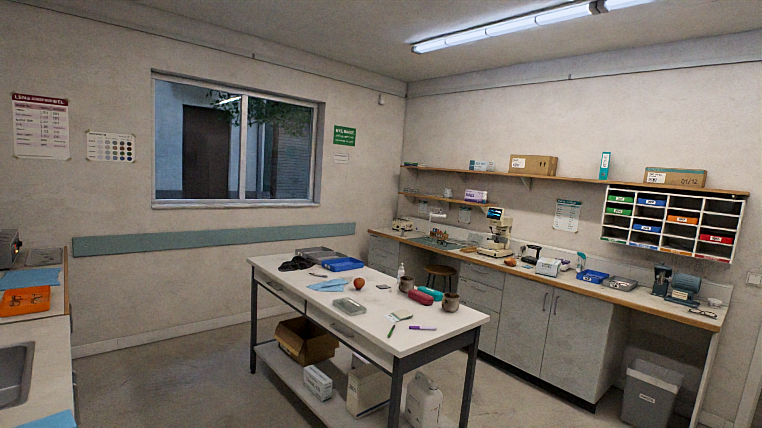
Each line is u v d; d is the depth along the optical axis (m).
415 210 4.507
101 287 2.742
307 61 3.580
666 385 2.260
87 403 2.219
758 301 2.251
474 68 3.693
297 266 2.416
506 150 3.560
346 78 3.882
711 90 2.386
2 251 1.899
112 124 2.627
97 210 2.651
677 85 2.527
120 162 2.700
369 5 2.423
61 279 1.880
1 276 1.838
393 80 4.353
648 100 2.665
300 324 2.821
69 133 2.469
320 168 3.917
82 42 2.432
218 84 3.200
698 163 2.461
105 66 2.541
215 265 3.306
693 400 2.521
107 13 2.494
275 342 2.775
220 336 3.243
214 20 2.881
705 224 2.365
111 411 2.175
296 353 2.435
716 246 2.397
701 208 2.255
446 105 4.083
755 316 2.264
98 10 2.458
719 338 2.406
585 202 3.036
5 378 1.215
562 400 2.673
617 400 2.710
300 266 2.456
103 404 2.228
